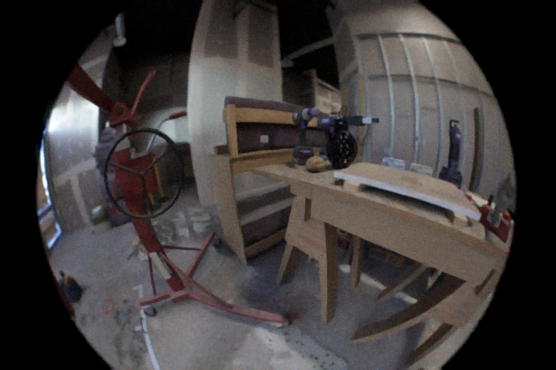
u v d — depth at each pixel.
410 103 1.239
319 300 0.764
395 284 0.570
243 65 1.927
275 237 1.203
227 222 1.131
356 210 0.311
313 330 0.568
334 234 0.518
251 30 1.650
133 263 0.893
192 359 0.331
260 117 0.857
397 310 0.521
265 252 1.240
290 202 1.330
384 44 1.018
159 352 0.282
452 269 0.119
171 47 2.295
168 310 0.597
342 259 1.090
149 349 0.263
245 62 1.922
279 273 0.822
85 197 1.186
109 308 0.341
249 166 0.876
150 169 0.429
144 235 0.462
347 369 0.286
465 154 0.740
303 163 0.633
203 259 1.132
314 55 4.277
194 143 1.914
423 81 0.896
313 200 0.411
